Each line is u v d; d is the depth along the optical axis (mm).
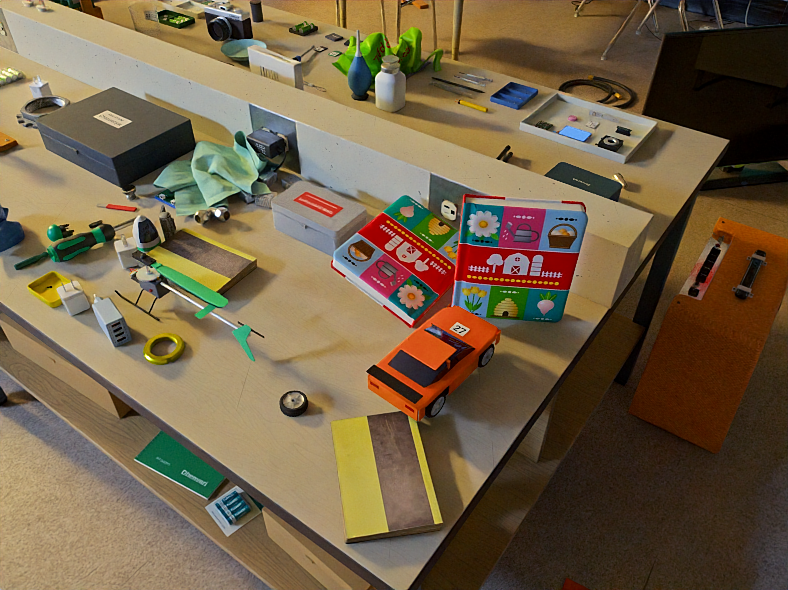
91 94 1571
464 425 869
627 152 1378
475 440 852
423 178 1118
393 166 1144
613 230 983
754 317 1529
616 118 1468
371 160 1168
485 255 933
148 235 1111
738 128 2581
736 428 1796
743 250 1712
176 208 1211
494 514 1344
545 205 889
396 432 839
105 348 968
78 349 966
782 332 2065
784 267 1662
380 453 816
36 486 1659
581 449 1745
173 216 1210
